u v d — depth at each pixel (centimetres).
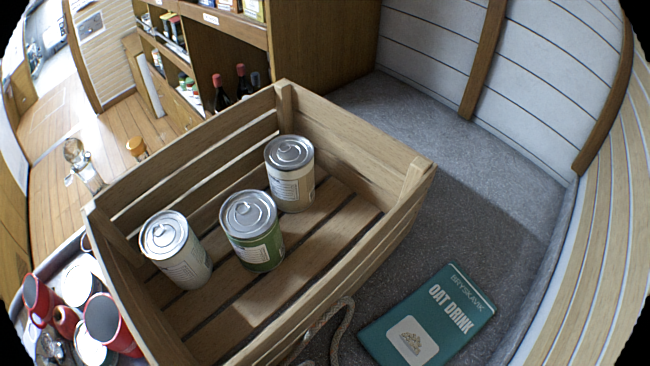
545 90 49.9
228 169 51.4
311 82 70.8
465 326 36.7
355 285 39.2
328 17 61.2
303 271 44.0
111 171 180.8
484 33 52.9
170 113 192.8
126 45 188.8
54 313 28.7
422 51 70.5
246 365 23.9
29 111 263.5
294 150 45.7
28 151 200.9
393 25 72.2
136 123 216.4
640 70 18.0
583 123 45.1
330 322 39.6
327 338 38.0
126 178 35.5
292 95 50.1
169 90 157.3
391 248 44.4
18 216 120.1
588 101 41.6
